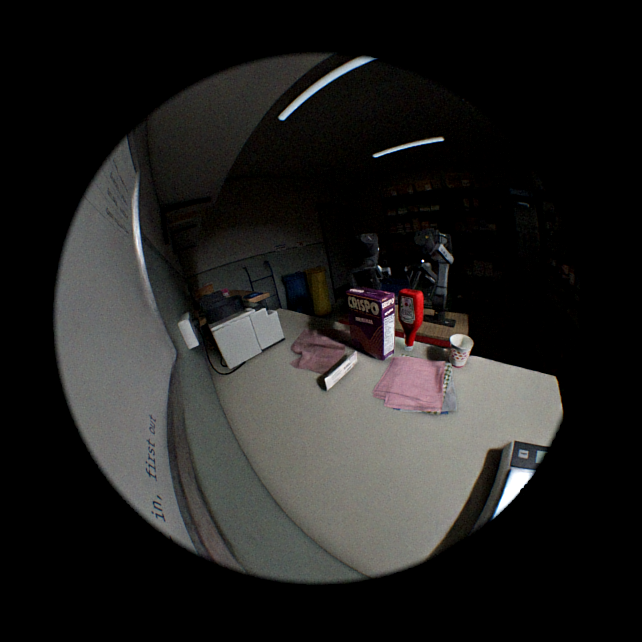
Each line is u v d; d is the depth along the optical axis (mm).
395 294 1713
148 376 97
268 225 2345
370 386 434
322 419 367
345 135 1242
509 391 223
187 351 370
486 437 172
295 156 1651
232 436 319
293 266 2792
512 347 1040
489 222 1515
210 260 1902
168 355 183
